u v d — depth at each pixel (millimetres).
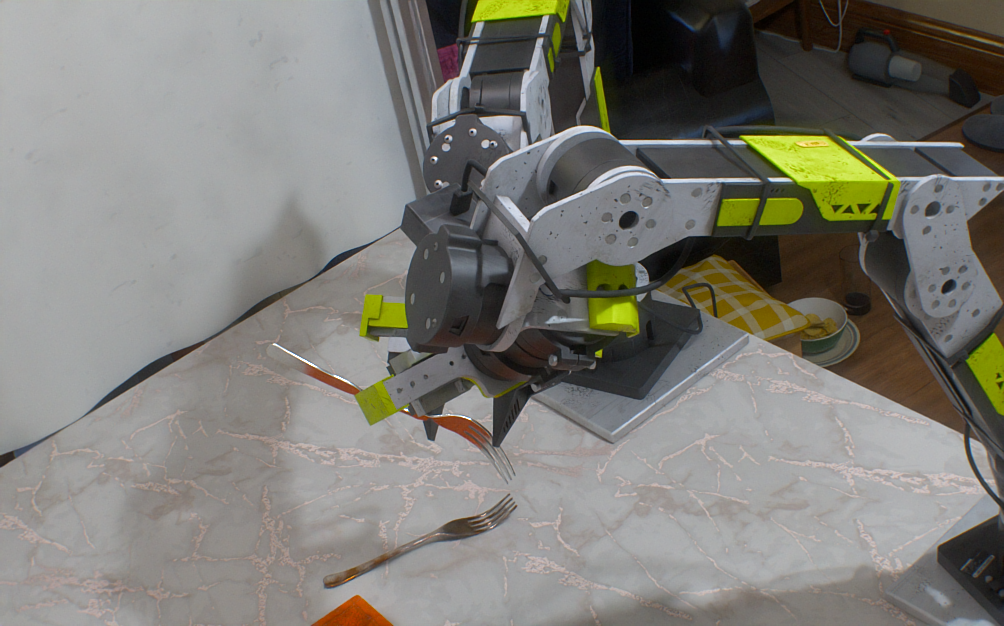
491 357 849
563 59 1288
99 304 1605
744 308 2606
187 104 1587
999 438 984
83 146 1522
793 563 1239
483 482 1404
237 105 1621
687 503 1327
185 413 1588
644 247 783
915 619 1159
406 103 1761
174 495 1472
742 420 1408
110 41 1488
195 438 1546
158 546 1410
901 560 1216
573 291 777
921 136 3527
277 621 1296
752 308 2604
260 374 1623
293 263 1750
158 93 1554
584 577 1274
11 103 1445
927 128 3554
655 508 1330
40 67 1456
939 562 1186
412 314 801
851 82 3821
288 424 1537
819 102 3760
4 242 1483
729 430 1400
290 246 1737
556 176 790
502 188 810
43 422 1591
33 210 1504
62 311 1567
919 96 3695
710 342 1498
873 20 3831
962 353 919
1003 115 3423
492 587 1284
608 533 1314
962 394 970
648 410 1432
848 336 2907
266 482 1463
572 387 1479
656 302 1548
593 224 763
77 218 1550
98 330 1614
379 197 1797
